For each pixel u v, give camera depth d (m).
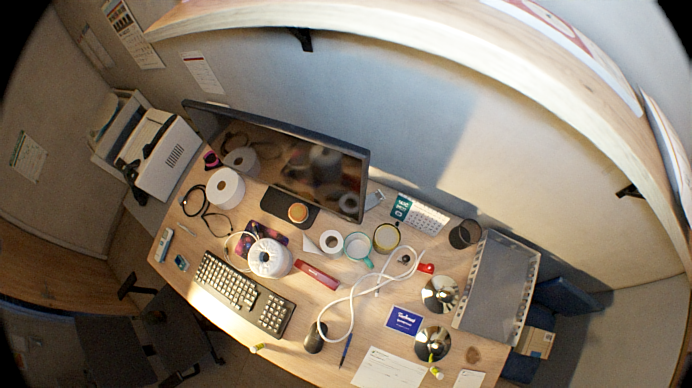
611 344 0.433
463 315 0.662
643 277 0.352
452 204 0.725
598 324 0.582
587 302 0.586
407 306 0.687
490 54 0.096
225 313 0.688
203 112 0.455
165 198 0.851
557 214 0.472
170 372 0.819
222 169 0.796
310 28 0.339
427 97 0.396
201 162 0.887
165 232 0.741
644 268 0.325
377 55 0.353
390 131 0.543
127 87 0.903
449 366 0.613
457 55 0.109
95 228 1.302
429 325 0.662
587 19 0.098
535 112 0.290
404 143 0.562
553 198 0.436
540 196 0.460
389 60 0.354
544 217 0.518
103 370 0.420
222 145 0.588
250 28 0.367
